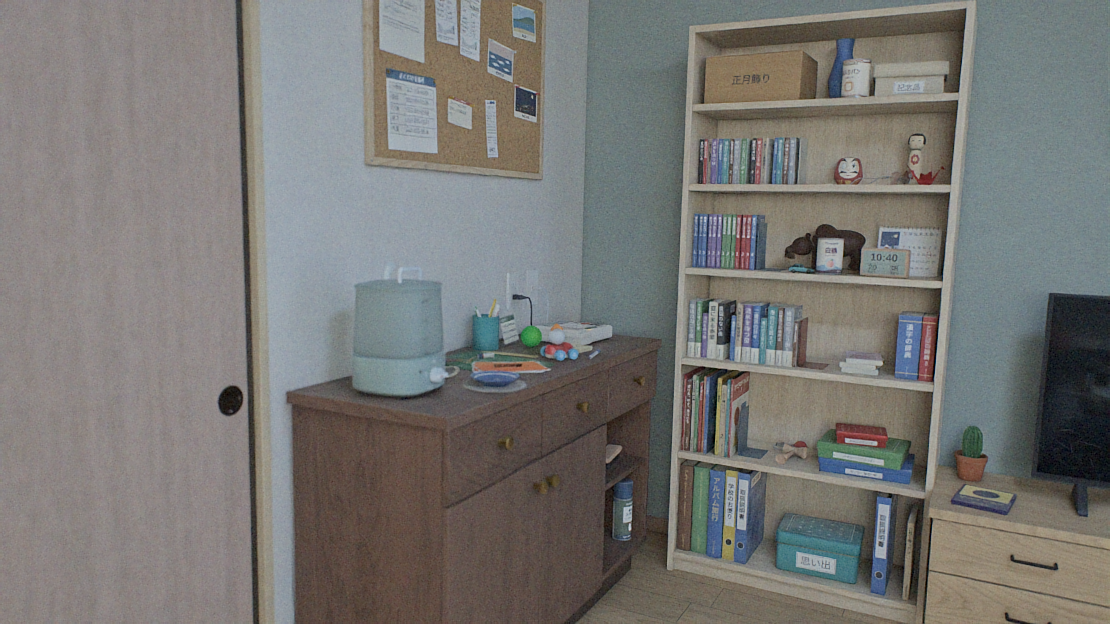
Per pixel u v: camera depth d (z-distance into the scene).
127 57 1.484
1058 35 2.390
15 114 1.325
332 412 1.803
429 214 2.287
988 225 2.522
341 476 1.811
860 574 2.654
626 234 3.080
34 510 1.402
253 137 1.723
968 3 2.222
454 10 2.293
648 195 3.023
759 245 2.631
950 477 2.486
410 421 1.689
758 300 2.856
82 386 1.458
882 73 2.393
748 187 2.551
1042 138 2.434
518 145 2.661
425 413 1.675
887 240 2.574
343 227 1.986
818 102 2.430
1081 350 2.216
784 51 2.486
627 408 2.517
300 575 1.903
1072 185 2.412
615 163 3.070
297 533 1.893
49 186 1.380
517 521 1.950
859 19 2.368
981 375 2.574
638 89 2.997
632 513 2.802
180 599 1.678
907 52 2.559
